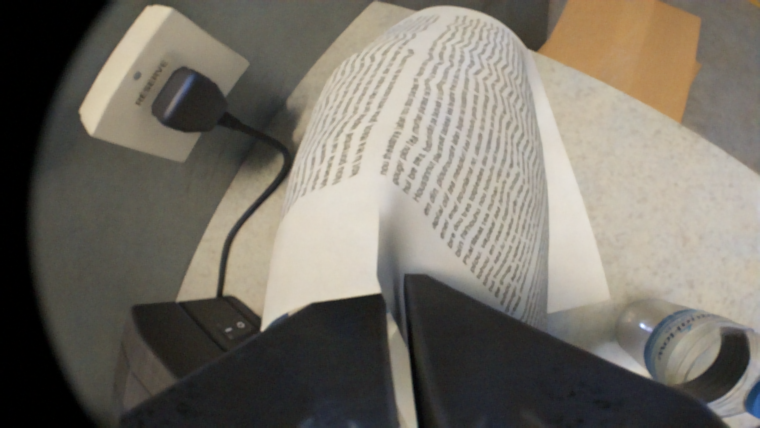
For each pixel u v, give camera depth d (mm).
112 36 125
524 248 126
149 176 224
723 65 1140
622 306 269
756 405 91
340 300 61
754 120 1108
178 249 296
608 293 257
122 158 190
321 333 50
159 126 170
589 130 285
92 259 195
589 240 272
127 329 176
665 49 541
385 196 75
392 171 81
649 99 537
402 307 80
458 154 102
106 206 193
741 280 257
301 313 55
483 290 107
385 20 318
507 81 157
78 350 193
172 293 312
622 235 274
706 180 269
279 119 320
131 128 150
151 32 124
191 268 319
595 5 563
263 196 307
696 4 1174
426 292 68
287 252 75
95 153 163
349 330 52
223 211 318
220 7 188
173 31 136
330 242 67
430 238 88
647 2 552
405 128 92
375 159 81
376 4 322
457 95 119
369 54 135
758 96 1111
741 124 1114
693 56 533
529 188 135
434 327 56
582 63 555
